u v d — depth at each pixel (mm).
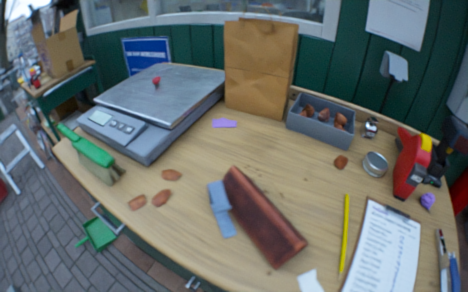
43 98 769
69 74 893
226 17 683
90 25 1098
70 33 799
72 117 1207
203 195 356
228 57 466
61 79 855
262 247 266
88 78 1036
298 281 237
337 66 602
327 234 289
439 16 271
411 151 303
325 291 219
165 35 861
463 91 301
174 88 541
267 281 241
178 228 306
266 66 439
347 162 409
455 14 218
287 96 522
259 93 496
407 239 249
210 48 805
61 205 1215
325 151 437
